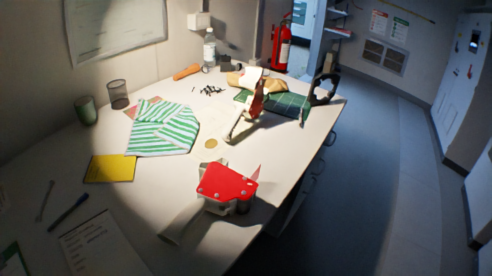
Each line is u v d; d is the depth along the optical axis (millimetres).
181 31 980
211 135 678
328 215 1276
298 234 1175
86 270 301
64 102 657
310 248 1095
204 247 392
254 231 427
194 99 858
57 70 585
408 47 2610
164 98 859
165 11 852
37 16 429
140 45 827
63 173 503
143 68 906
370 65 3253
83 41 622
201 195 428
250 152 624
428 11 2032
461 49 1469
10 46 390
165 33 900
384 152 1803
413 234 1064
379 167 1635
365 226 1183
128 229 405
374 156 1753
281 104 853
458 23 1506
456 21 1707
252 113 692
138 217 433
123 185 499
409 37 2515
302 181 830
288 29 1546
